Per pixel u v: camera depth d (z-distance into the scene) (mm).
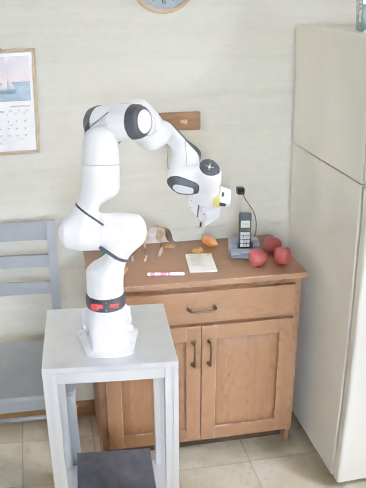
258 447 2881
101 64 2618
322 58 2443
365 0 2180
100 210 2817
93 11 2543
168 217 2880
